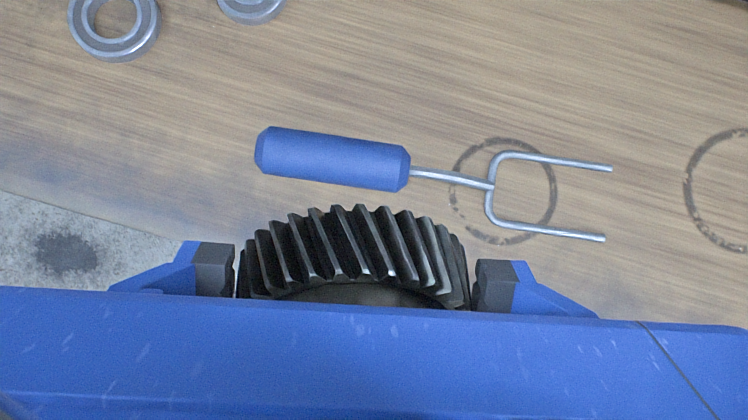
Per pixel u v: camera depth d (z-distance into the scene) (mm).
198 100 481
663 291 478
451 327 148
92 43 470
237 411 121
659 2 502
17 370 123
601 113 491
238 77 484
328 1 493
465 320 151
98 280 1349
